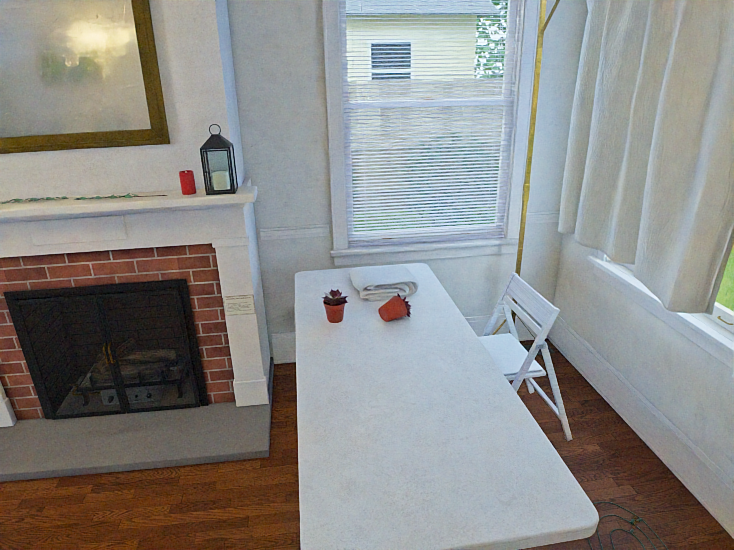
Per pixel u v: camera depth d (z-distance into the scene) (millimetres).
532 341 3452
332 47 2584
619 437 2532
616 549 1931
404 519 1236
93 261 2390
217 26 2083
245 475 2355
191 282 2501
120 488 2281
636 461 2370
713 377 2038
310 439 1517
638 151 1845
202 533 2051
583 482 2262
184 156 2266
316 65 2620
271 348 3228
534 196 3079
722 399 1995
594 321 2912
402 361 1912
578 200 2258
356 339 2075
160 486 2293
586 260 2952
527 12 2647
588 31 2028
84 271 2402
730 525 1960
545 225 3166
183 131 2224
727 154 1441
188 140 2242
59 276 2394
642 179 1872
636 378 2553
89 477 2344
